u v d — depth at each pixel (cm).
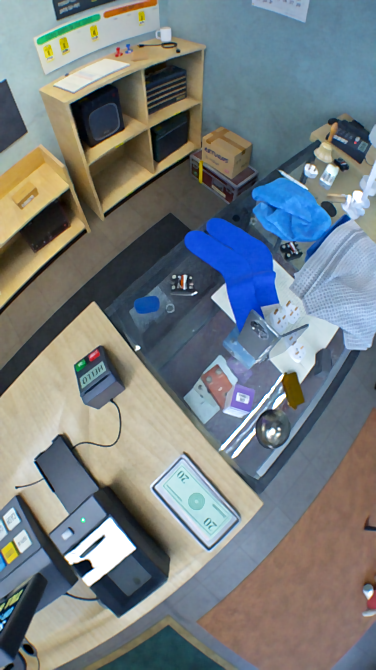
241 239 73.6
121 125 154.5
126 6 104.8
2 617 25.6
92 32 107.5
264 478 55.6
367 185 73.3
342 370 62.8
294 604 111.5
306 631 103.2
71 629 41.9
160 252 185.1
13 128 123.1
